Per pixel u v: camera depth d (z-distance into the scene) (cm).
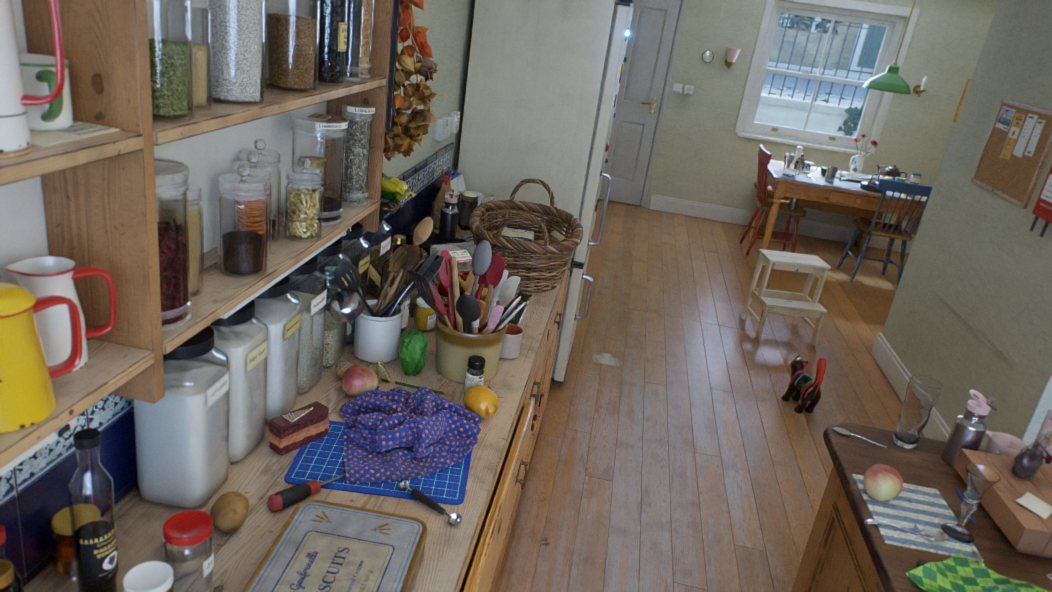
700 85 723.1
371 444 162.6
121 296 112.1
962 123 426.9
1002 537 171.0
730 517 307.1
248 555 131.0
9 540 114.1
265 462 155.4
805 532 305.1
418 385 193.1
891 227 634.0
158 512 137.9
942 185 436.8
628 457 337.4
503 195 355.3
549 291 267.8
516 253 279.8
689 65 718.5
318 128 169.2
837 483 197.5
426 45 204.5
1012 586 149.1
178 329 121.5
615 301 514.1
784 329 509.1
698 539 291.3
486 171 352.6
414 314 223.3
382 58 192.7
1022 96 367.3
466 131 347.6
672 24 708.8
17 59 82.6
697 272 597.8
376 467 156.5
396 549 128.1
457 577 132.8
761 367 446.9
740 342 477.7
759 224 650.9
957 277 396.5
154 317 113.3
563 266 268.2
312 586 118.1
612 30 323.9
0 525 104.3
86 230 109.1
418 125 206.6
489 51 333.8
